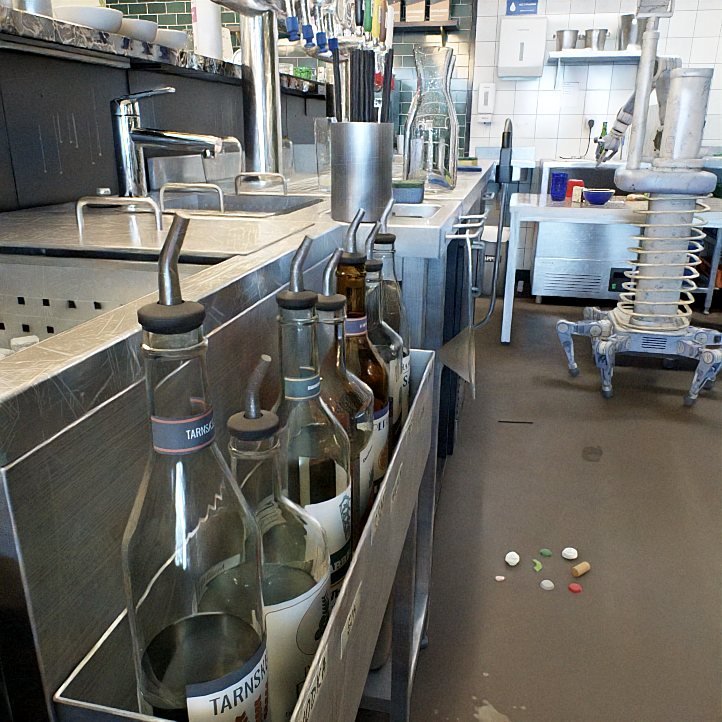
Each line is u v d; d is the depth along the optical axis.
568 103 4.323
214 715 0.328
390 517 0.576
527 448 2.264
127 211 0.920
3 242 0.661
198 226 0.771
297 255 0.457
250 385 0.392
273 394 0.625
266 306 0.588
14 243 0.658
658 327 2.588
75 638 0.347
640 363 3.112
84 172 1.099
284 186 1.141
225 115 1.611
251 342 0.560
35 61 0.969
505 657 1.360
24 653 0.321
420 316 0.866
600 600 1.529
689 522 1.839
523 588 1.567
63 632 0.337
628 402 2.658
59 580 0.330
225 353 0.508
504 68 4.232
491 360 3.138
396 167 2.184
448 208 1.002
